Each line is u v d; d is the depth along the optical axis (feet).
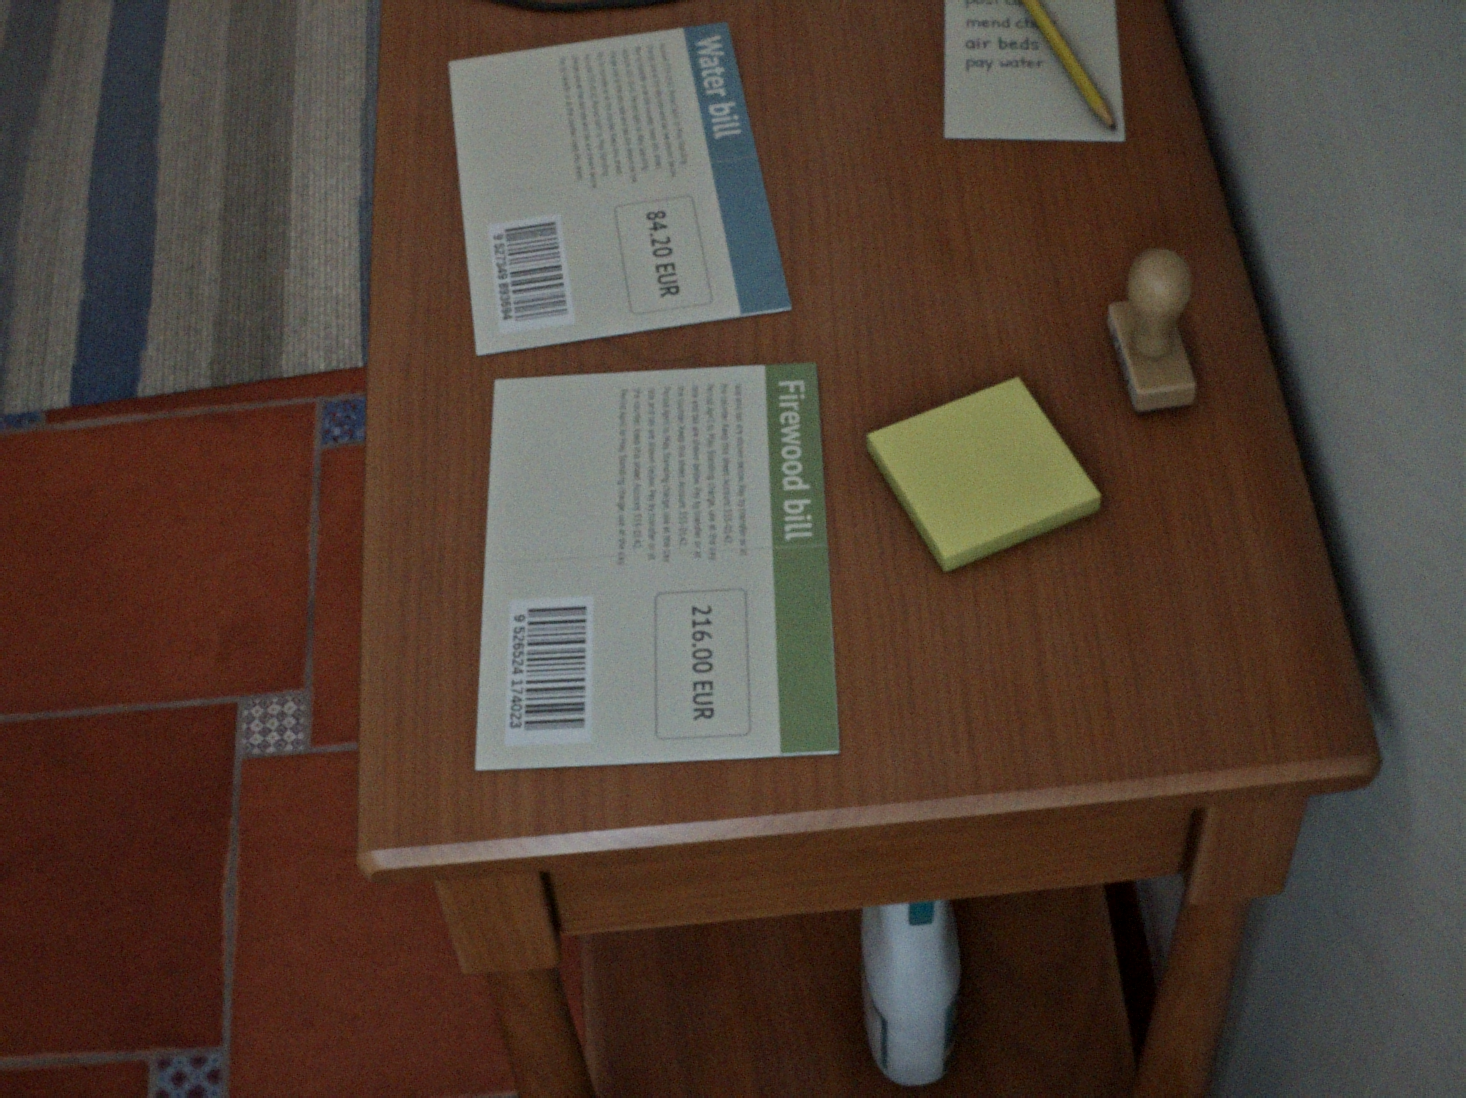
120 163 7.587
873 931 4.644
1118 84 3.926
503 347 3.633
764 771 3.157
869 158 3.851
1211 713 3.175
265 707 6.286
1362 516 3.318
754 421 3.518
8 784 6.173
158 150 7.613
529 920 3.432
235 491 6.742
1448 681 2.967
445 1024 5.699
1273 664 3.217
